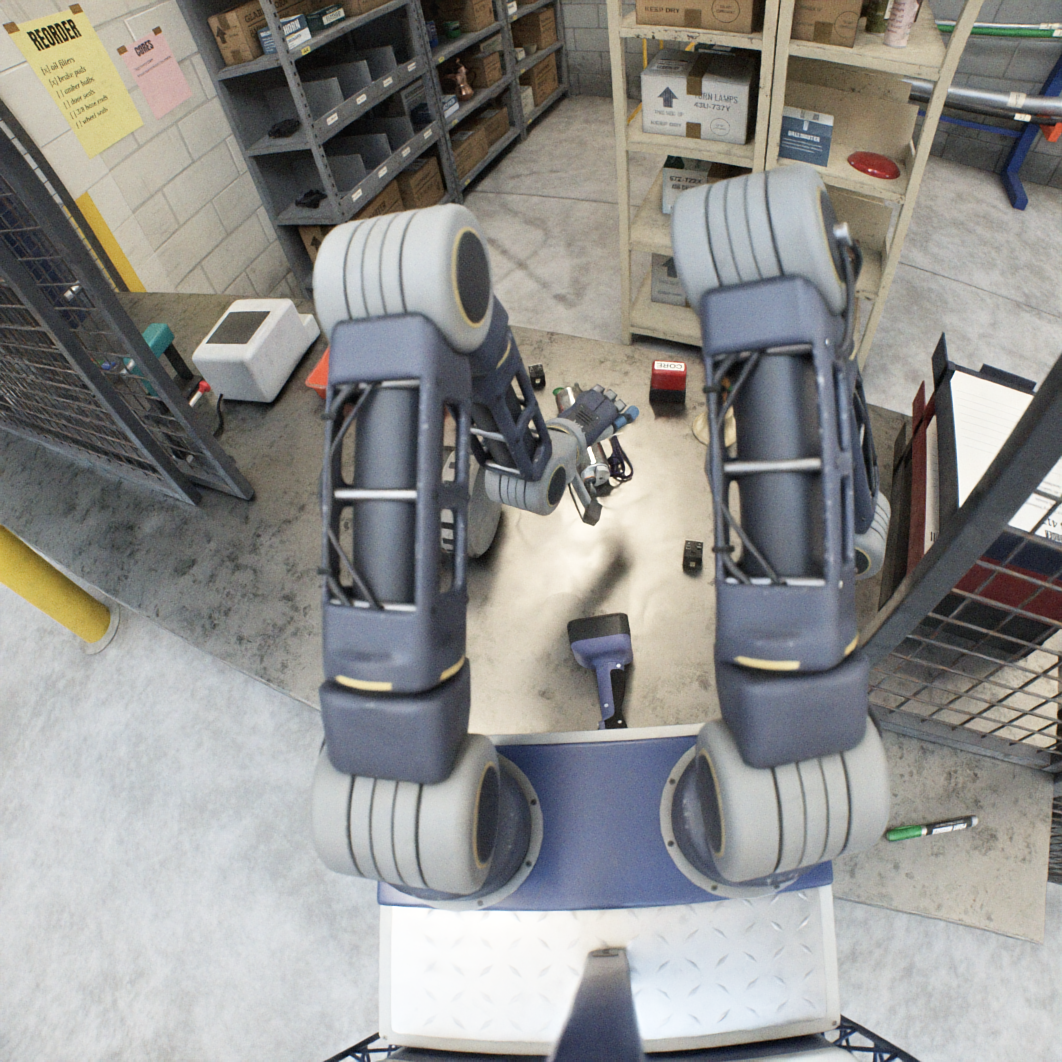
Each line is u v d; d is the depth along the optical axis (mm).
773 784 348
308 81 2276
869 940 1310
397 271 338
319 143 2110
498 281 2847
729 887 490
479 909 508
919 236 2813
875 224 1853
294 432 1150
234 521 1055
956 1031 1142
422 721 358
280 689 880
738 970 479
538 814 546
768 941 489
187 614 966
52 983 1413
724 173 1836
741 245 318
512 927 528
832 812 338
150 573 1021
